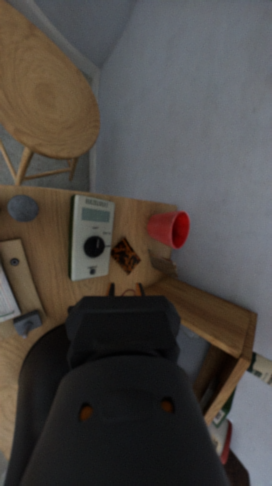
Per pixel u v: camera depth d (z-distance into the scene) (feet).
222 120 1.156
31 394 0.556
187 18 1.173
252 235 1.165
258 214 1.105
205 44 1.099
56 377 0.588
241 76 0.966
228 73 1.023
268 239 1.077
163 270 1.413
